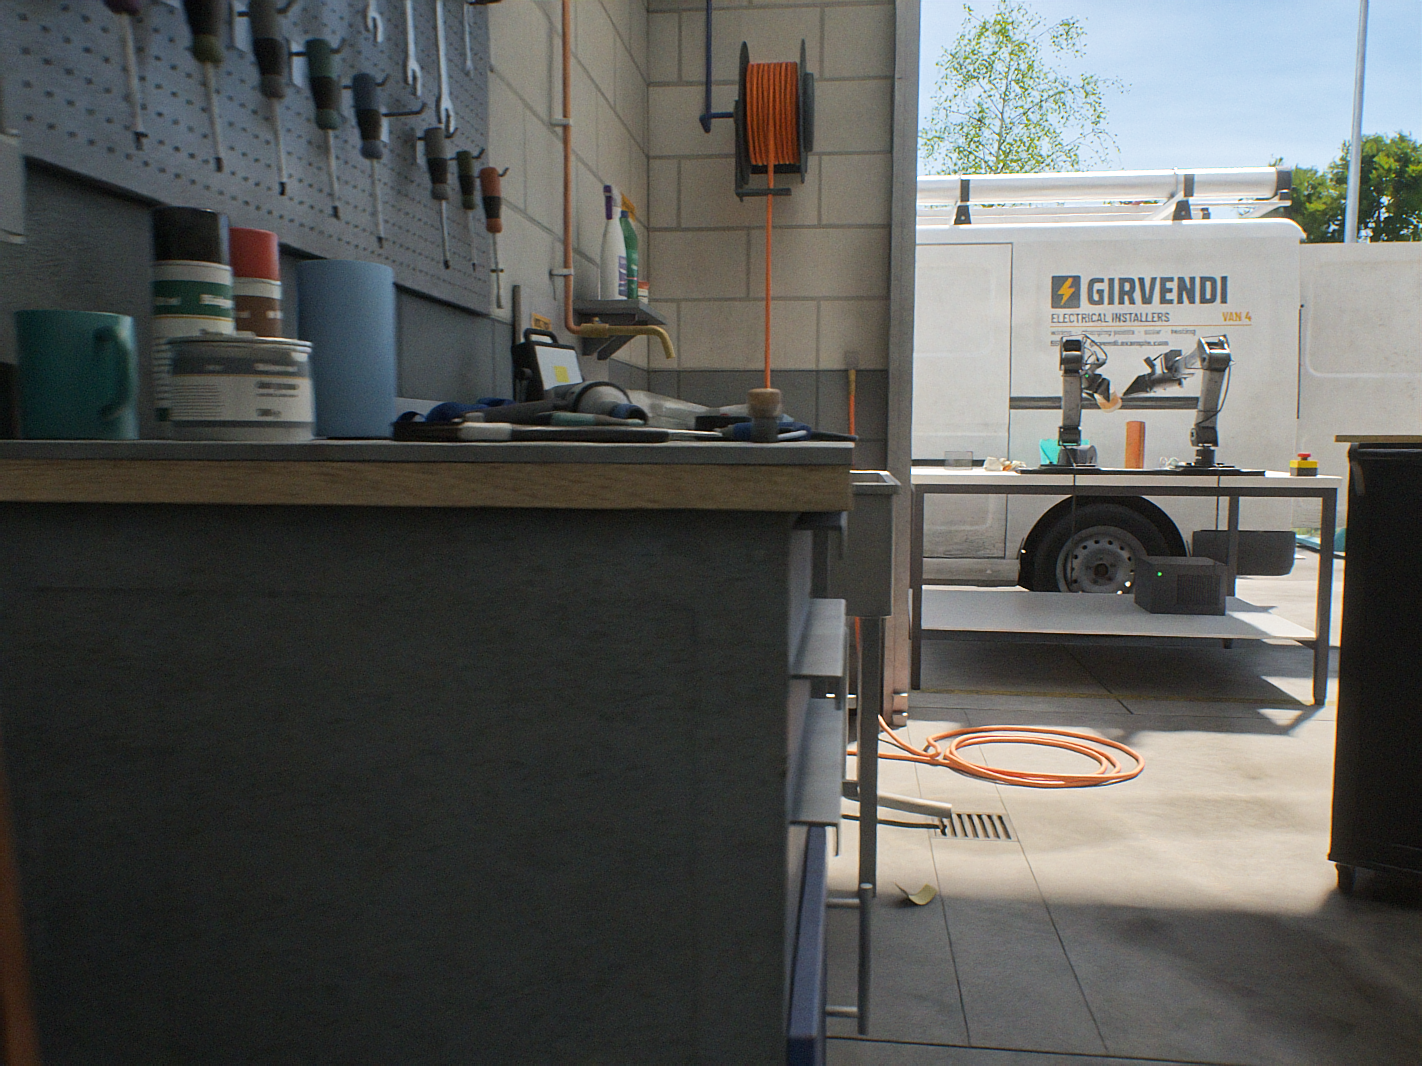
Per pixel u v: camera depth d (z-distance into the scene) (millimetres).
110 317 866
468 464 726
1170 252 5170
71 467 758
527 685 767
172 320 989
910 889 2331
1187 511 5196
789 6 3622
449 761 778
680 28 3666
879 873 2415
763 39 3638
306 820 793
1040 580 5309
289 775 792
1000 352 5242
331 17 1423
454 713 774
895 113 3524
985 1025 1794
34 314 845
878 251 3654
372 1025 801
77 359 853
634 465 714
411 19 1566
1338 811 2291
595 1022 782
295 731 789
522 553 757
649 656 755
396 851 788
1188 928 2155
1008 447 5270
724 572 743
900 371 3593
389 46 1599
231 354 826
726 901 762
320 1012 805
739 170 3343
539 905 779
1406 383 5222
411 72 1556
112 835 811
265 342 835
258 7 1187
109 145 1005
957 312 5282
